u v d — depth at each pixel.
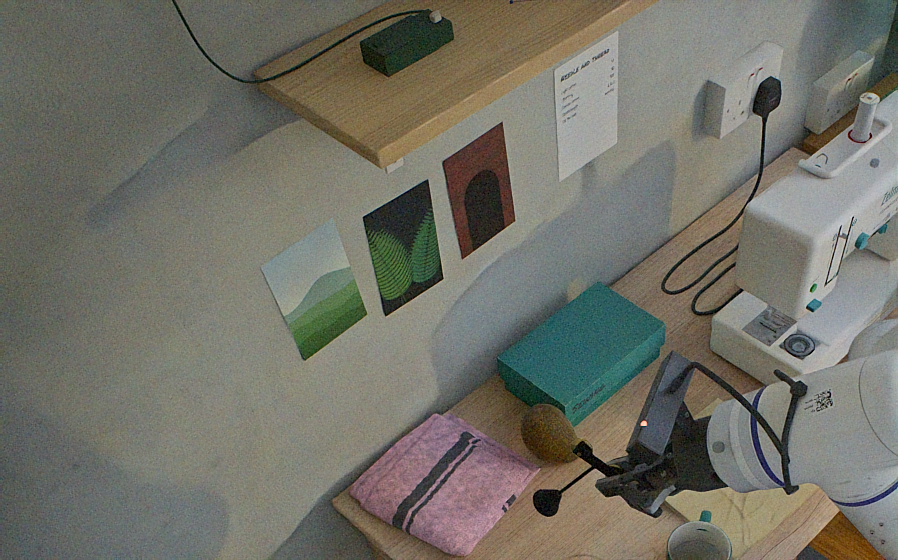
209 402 1.046
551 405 1.303
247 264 0.974
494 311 1.346
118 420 0.969
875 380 0.771
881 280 1.422
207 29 0.800
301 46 0.875
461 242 1.202
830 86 1.646
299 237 1.005
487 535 1.274
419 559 1.254
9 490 0.921
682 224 1.603
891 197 1.257
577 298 1.418
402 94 0.831
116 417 0.965
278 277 1.013
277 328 1.057
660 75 1.311
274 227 0.972
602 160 1.327
